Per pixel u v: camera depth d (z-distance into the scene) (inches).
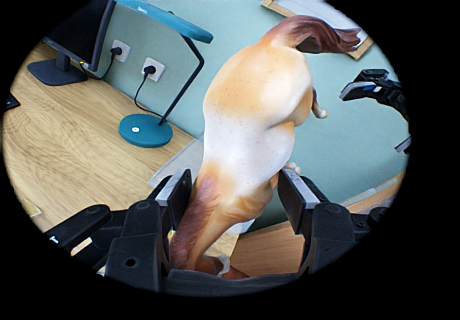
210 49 20.96
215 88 3.24
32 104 18.75
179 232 3.10
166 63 24.30
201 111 26.38
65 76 24.63
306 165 24.33
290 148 3.33
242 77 2.89
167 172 20.69
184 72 24.01
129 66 27.04
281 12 15.41
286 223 25.01
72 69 26.76
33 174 13.50
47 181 13.76
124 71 27.97
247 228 38.56
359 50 14.43
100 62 28.96
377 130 18.11
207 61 21.95
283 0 14.91
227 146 3.28
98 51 18.06
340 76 17.07
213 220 3.30
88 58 18.94
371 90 6.17
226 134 3.21
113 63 27.96
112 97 26.87
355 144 20.04
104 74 27.45
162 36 22.28
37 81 21.83
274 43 2.92
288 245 25.86
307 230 2.36
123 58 26.00
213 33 19.75
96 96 25.34
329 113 19.54
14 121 15.91
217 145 3.42
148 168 19.94
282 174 3.63
